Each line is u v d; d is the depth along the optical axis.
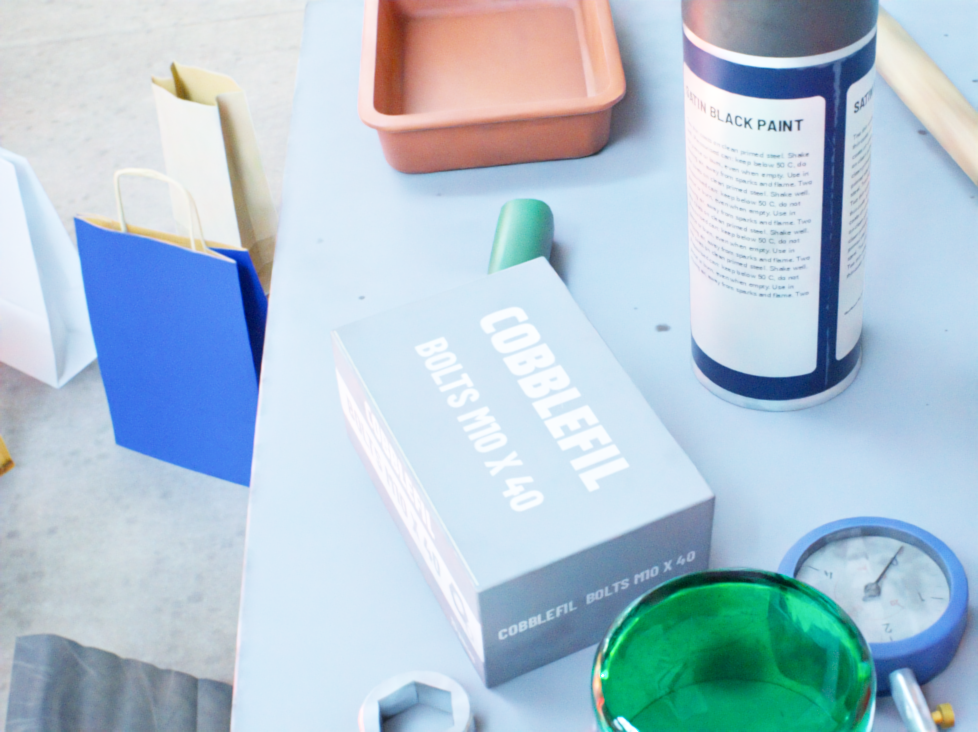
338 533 0.563
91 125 2.483
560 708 0.502
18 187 1.873
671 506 0.492
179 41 2.680
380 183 0.730
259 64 2.601
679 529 0.498
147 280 1.731
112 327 1.797
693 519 0.498
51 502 1.834
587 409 0.517
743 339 0.586
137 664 1.522
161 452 1.877
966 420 0.597
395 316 0.543
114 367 1.834
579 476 0.499
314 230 0.704
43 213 1.897
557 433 0.510
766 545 0.553
